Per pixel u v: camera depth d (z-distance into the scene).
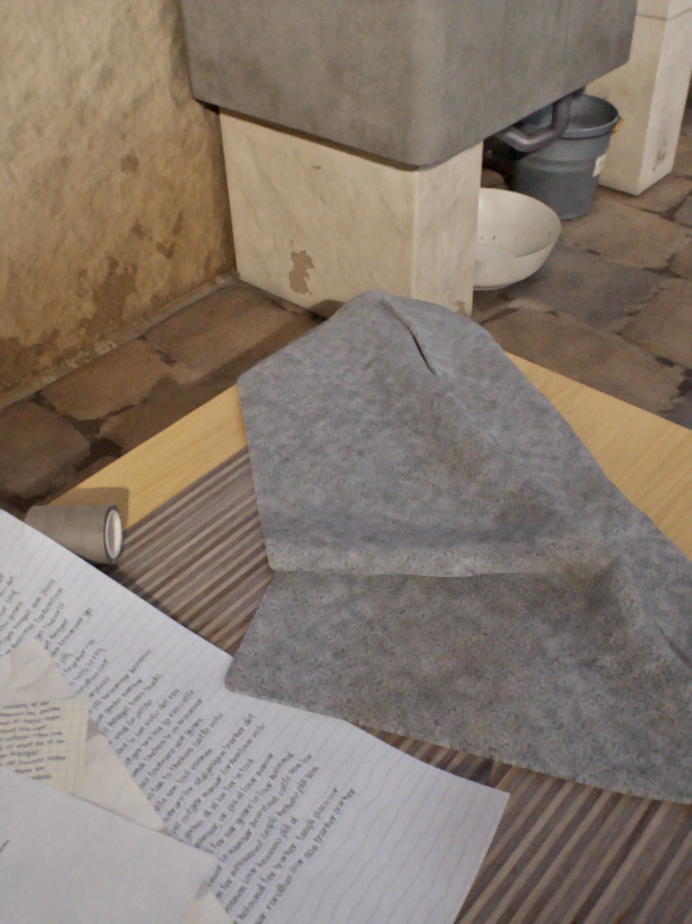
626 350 2.006
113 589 0.543
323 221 1.965
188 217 2.103
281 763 0.468
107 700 0.499
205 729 0.484
